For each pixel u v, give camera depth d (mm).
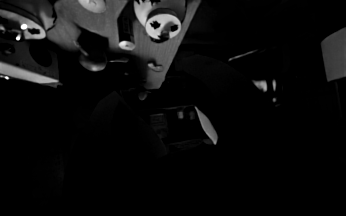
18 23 195
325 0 539
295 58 2533
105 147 52
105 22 292
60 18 267
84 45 346
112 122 61
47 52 343
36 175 512
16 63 269
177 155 53
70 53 391
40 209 513
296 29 1803
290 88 2384
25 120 498
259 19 1506
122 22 278
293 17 1542
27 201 471
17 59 272
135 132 80
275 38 1079
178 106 1669
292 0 1285
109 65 448
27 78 322
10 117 443
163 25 236
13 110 454
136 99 1983
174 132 2105
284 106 2834
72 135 519
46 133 597
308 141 2720
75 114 528
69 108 526
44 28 219
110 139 54
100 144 54
